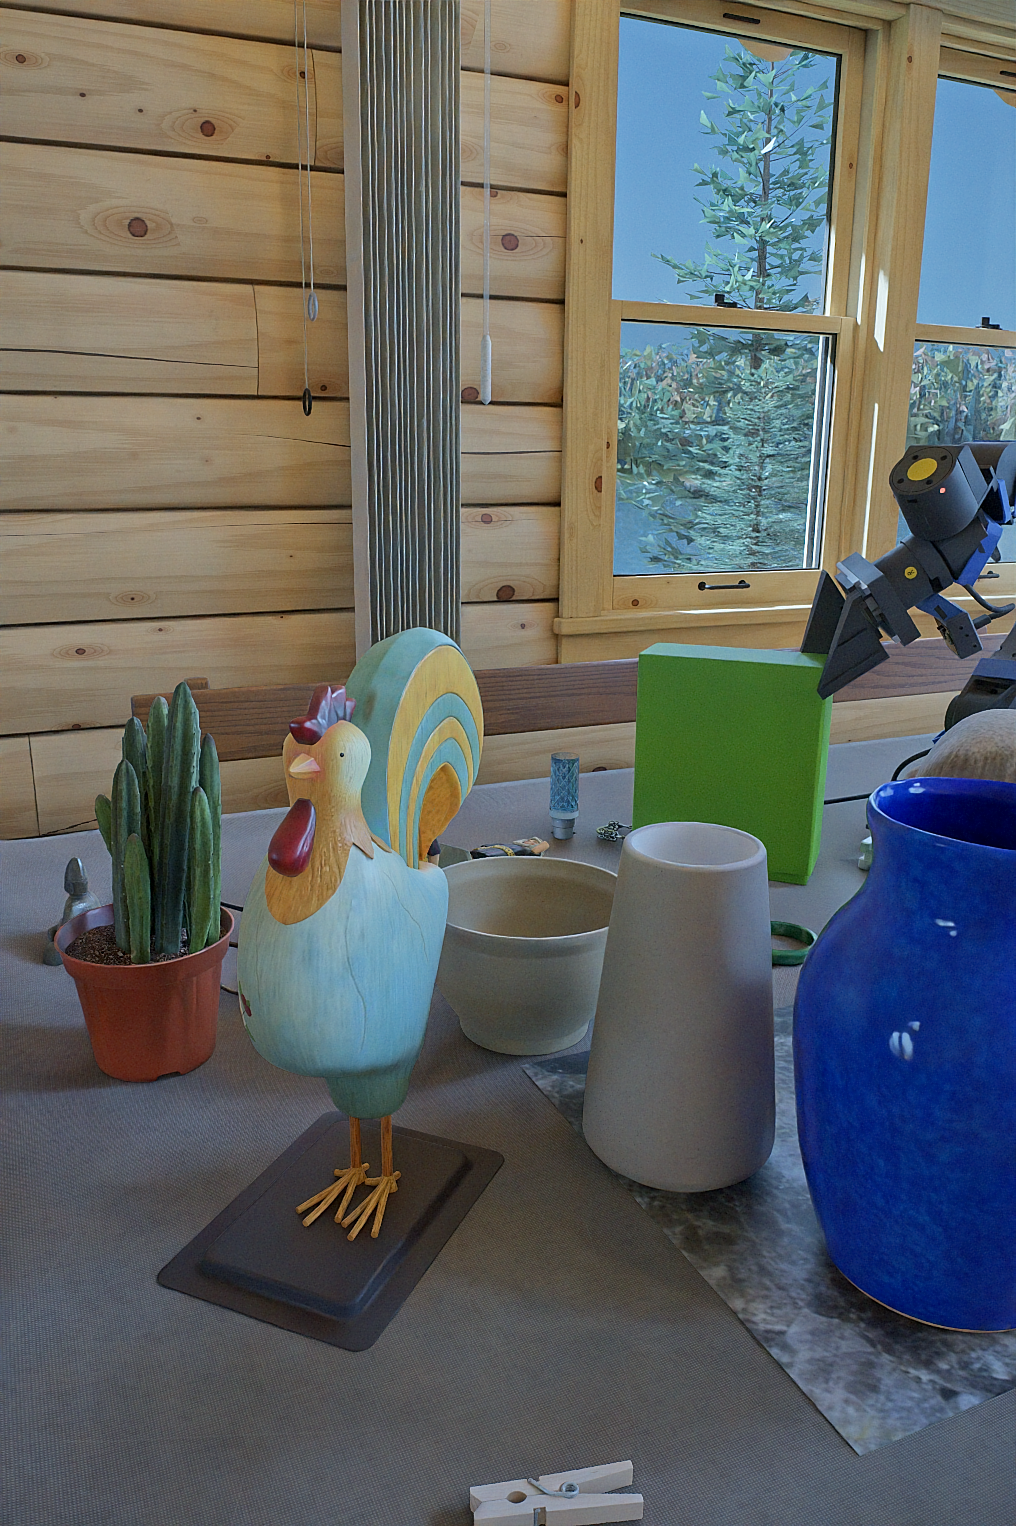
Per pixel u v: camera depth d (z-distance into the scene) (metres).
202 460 1.848
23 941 0.982
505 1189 0.662
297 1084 0.770
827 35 2.204
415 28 1.719
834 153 2.296
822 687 1.069
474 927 0.892
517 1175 0.675
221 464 1.862
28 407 1.737
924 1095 0.501
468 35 1.848
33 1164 0.674
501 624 2.147
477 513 2.082
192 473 1.850
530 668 1.806
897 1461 0.480
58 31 1.622
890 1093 0.511
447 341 1.828
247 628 1.961
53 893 1.095
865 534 2.418
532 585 2.156
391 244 1.770
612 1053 0.651
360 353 1.801
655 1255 0.608
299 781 0.536
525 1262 0.602
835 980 0.544
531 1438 0.492
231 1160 0.686
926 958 0.513
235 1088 0.764
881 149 2.256
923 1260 0.532
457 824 1.312
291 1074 0.782
